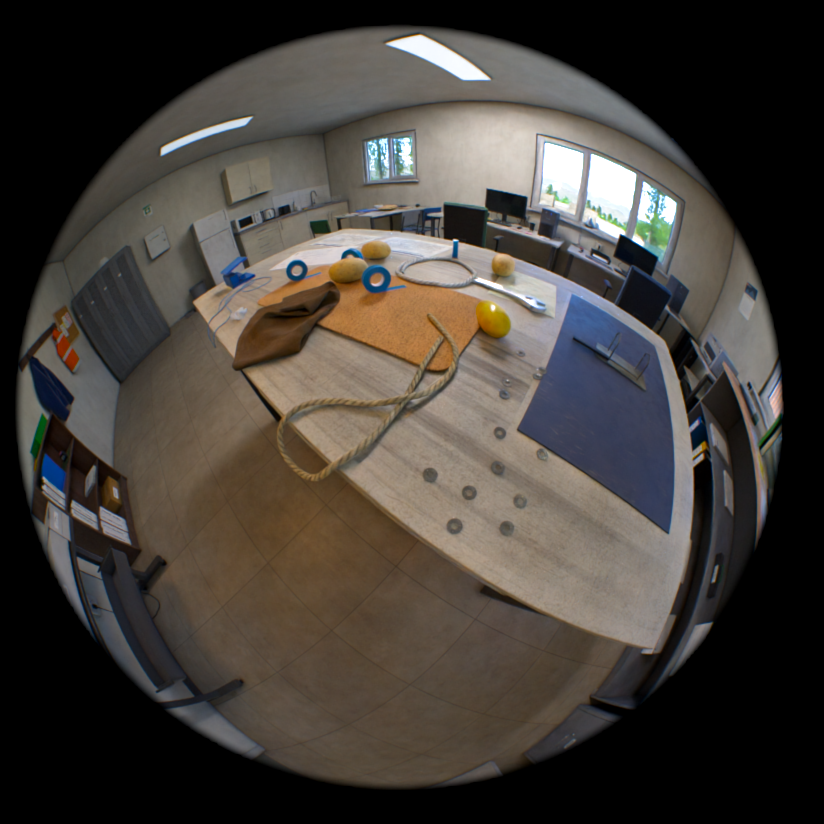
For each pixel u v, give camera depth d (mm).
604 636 97
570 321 425
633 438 244
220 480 1138
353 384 327
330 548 948
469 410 294
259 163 1903
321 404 301
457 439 270
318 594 808
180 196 1421
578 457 239
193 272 2525
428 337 377
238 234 2496
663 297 833
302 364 360
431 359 344
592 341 383
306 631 683
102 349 1374
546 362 345
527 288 518
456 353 338
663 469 202
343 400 299
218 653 478
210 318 526
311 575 863
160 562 689
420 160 2218
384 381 328
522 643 593
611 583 139
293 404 311
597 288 2005
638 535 163
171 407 1522
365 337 384
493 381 322
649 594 104
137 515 889
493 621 696
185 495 1055
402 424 285
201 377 1723
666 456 213
